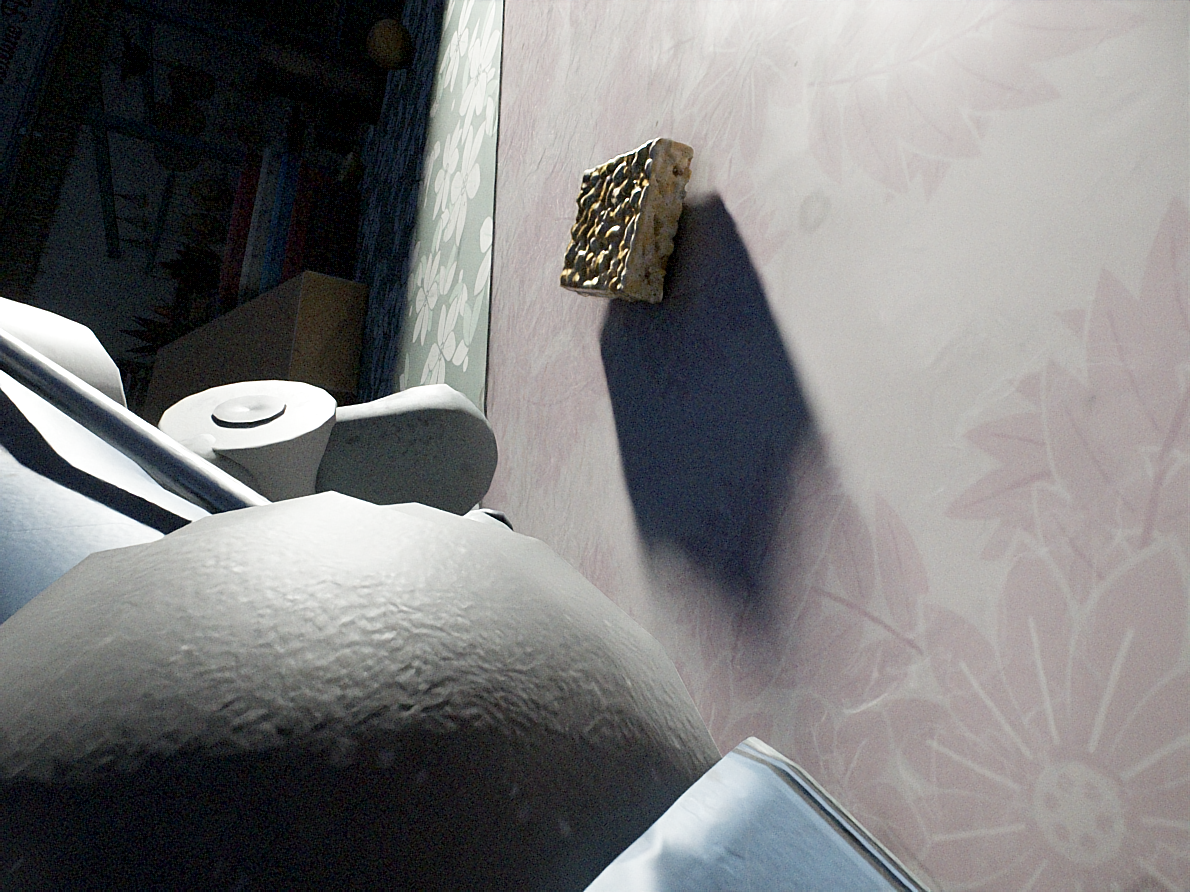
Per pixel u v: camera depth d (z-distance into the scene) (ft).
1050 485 0.492
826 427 0.688
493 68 2.091
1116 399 0.463
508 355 1.581
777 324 0.777
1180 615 0.414
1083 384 0.482
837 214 0.720
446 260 2.255
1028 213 0.537
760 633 0.726
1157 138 0.465
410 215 3.002
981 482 0.537
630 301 1.048
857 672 0.612
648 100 1.148
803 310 0.743
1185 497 0.421
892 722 0.574
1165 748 0.411
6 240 13.665
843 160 0.724
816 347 0.718
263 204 4.580
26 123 14.506
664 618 0.882
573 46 1.513
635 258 0.968
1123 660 0.437
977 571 0.529
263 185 4.590
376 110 4.434
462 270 2.050
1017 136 0.555
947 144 0.613
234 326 3.890
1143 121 0.474
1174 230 0.448
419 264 2.635
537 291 1.477
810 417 0.710
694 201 0.972
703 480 0.855
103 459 0.164
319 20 29.609
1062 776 0.457
